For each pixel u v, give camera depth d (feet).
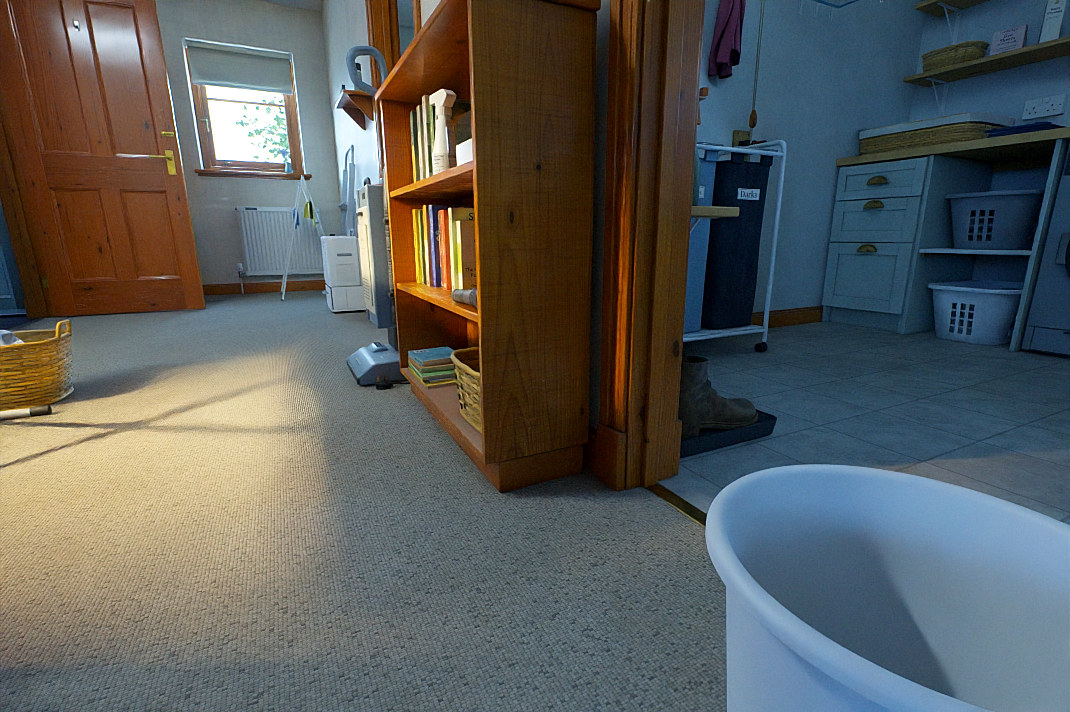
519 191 2.909
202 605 2.315
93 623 2.210
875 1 8.607
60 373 5.200
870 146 8.674
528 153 2.885
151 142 10.653
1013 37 7.878
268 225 14.656
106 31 9.994
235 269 14.752
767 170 6.627
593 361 3.517
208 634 2.146
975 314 7.612
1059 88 7.824
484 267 2.911
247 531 2.893
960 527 1.486
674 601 2.327
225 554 2.685
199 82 13.556
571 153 3.006
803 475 1.625
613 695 1.853
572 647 2.070
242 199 14.465
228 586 2.439
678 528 2.904
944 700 0.817
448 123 3.681
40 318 10.463
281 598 2.357
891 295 8.449
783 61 7.966
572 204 3.081
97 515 3.066
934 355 6.999
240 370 6.369
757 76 7.513
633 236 2.962
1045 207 6.682
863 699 0.931
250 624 2.200
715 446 3.936
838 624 1.696
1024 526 1.367
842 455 3.855
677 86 2.808
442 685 1.898
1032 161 8.085
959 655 1.506
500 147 2.804
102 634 2.148
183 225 11.159
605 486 3.393
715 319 6.828
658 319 3.104
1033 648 1.341
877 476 1.600
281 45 14.111
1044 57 7.795
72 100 10.003
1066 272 6.656
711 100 7.497
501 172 2.837
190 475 3.575
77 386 5.717
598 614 2.249
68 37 9.766
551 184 2.990
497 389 3.118
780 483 1.607
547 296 3.138
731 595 1.278
